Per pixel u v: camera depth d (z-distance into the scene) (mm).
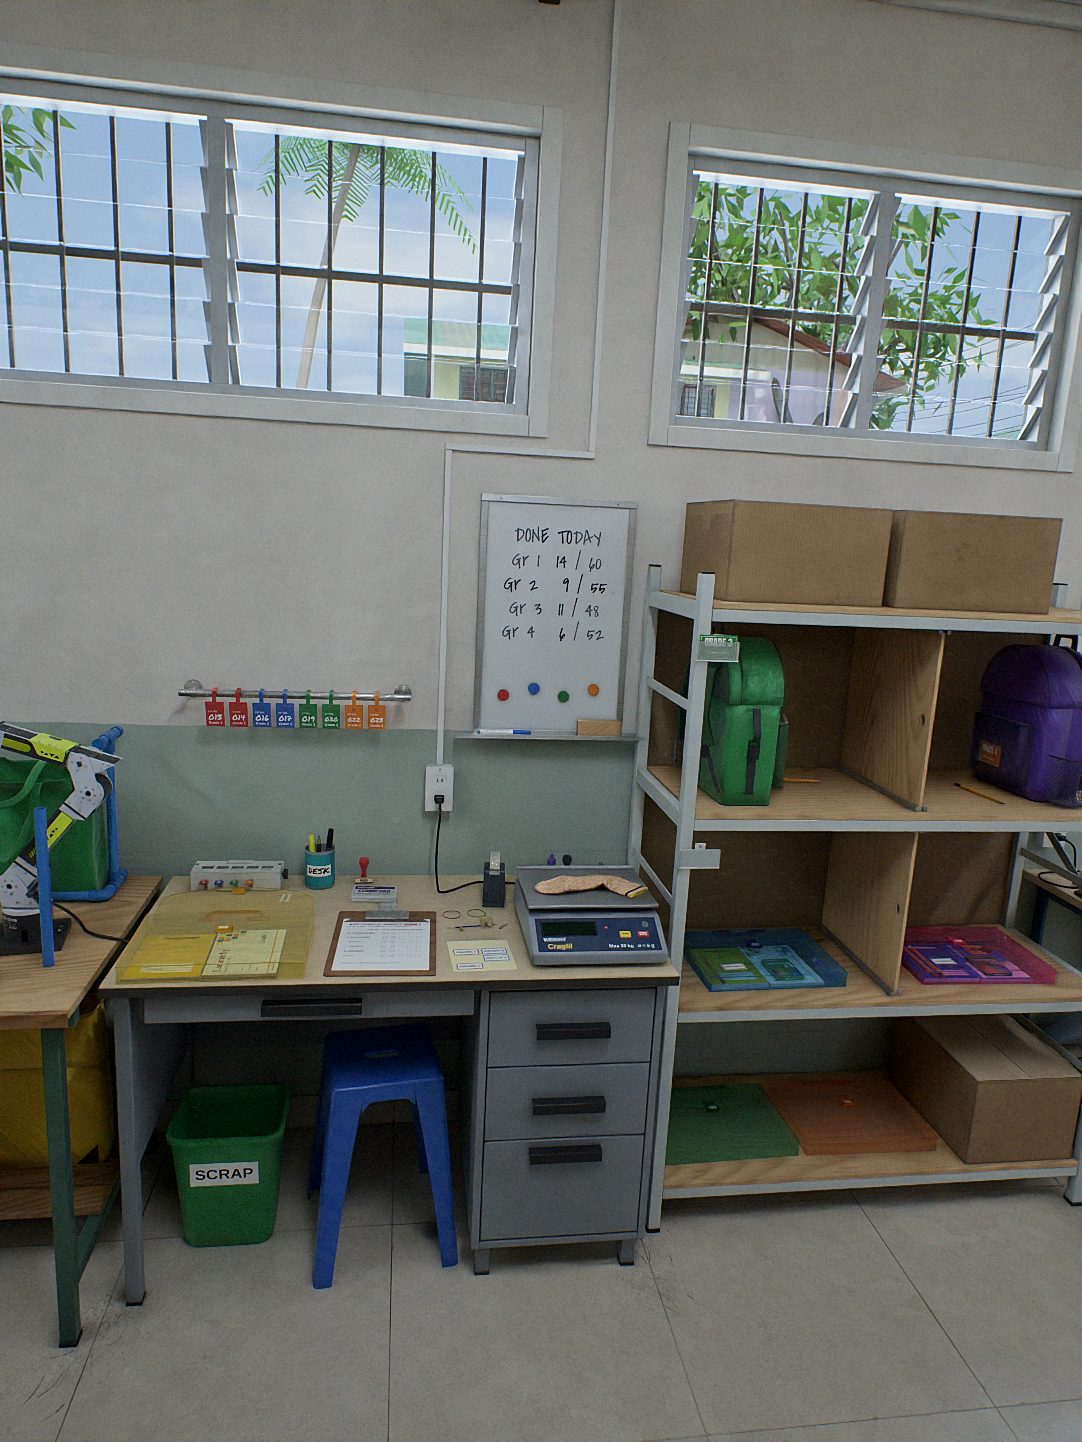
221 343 2211
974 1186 2491
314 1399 1790
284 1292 2036
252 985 1838
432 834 2483
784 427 2440
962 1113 2390
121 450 2186
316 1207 2295
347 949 2001
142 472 2202
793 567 2047
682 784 2056
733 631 2447
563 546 2365
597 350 2280
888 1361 1937
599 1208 2090
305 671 2349
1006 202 2403
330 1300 2021
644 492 2378
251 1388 1806
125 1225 1941
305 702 2365
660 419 2335
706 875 2578
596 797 2527
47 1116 1771
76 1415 1734
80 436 2168
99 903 2182
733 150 2232
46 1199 2043
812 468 2427
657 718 2466
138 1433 1706
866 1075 2761
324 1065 2196
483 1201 2045
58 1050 1748
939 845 2662
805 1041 2775
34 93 2057
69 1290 1850
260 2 2043
